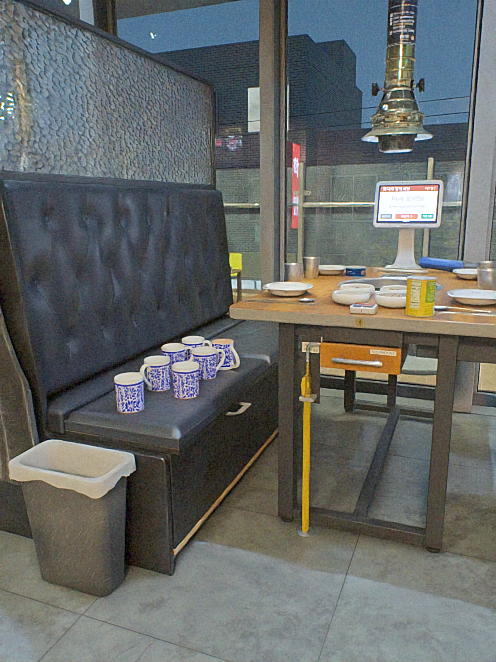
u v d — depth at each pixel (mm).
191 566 1568
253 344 2314
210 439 1696
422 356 1577
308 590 1466
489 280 1748
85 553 1417
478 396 2771
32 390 1566
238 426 1912
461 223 2630
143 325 2121
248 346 2282
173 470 1482
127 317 2019
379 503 1888
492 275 1741
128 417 1528
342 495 1942
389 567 1555
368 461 2197
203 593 1458
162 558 1524
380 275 2305
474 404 2786
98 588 1438
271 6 2613
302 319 1541
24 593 1465
